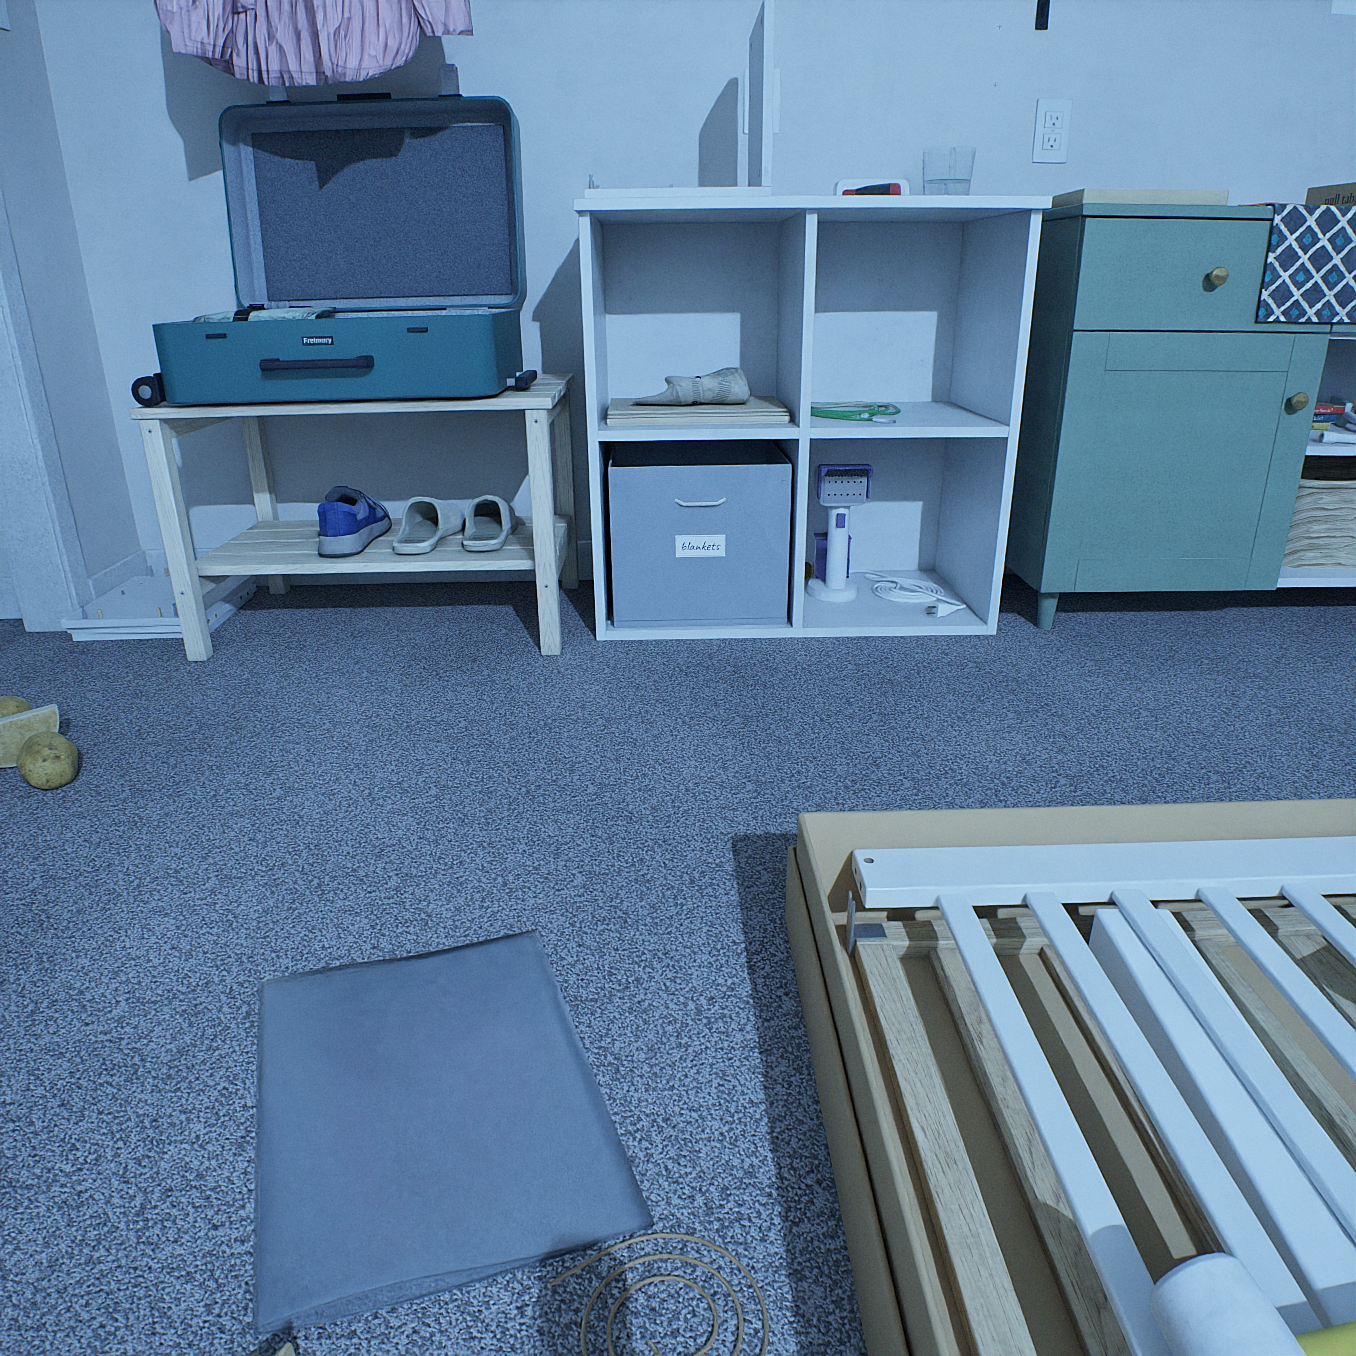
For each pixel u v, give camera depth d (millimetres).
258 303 1585
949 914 869
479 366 1523
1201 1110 682
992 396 1751
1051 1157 625
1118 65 1801
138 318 1959
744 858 1125
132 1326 610
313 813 1231
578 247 1921
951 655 1716
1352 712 1469
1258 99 1823
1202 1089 685
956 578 1996
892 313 1950
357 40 1517
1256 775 1288
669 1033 863
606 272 1916
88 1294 630
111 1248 663
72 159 1842
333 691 1601
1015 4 1762
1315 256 1524
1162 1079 681
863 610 1897
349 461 2078
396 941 989
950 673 1639
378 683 1630
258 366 1516
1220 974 884
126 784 1307
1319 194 1776
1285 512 1695
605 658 1724
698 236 1892
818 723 1462
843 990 718
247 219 1857
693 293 1932
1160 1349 502
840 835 960
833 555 1923
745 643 1786
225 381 1523
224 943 986
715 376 1758
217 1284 639
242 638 1849
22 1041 853
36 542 1832
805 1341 603
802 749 1383
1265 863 919
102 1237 671
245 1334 607
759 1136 756
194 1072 821
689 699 1552
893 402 2002
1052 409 1670
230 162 1779
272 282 1889
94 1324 611
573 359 2003
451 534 1893
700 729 1448
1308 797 1230
